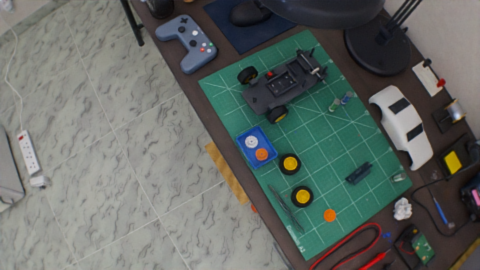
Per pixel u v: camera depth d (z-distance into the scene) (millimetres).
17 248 1301
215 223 1379
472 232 660
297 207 675
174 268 1320
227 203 1404
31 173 1374
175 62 763
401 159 710
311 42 783
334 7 302
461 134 732
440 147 721
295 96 704
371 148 713
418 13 752
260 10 778
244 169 697
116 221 1367
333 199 680
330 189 686
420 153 688
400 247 642
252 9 762
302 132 719
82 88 1536
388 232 664
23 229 1331
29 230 1332
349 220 668
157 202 1397
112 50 1597
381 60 752
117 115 1501
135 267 1314
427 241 657
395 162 705
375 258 638
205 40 751
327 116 731
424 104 751
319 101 740
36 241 1319
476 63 646
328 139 716
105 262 1314
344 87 752
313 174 694
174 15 800
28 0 1478
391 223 669
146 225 1368
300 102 738
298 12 309
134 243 1344
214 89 742
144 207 1389
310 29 798
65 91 1531
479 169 706
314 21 312
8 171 1271
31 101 1513
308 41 784
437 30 721
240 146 691
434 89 756
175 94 1535
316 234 659
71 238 1335
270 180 689
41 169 1402
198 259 1335
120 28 1635
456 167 679
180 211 1389
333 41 790
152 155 1453
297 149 709
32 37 1624
